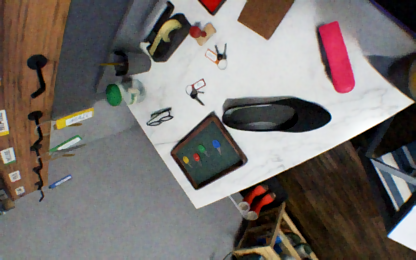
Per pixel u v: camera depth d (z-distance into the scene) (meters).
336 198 1.227
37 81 0.167
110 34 0.532
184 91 0.580
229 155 0.545
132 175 1.161
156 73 0.625
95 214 0.910
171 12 0.514
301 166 1.315
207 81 0.524
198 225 1.264
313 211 1.352
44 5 0.114
